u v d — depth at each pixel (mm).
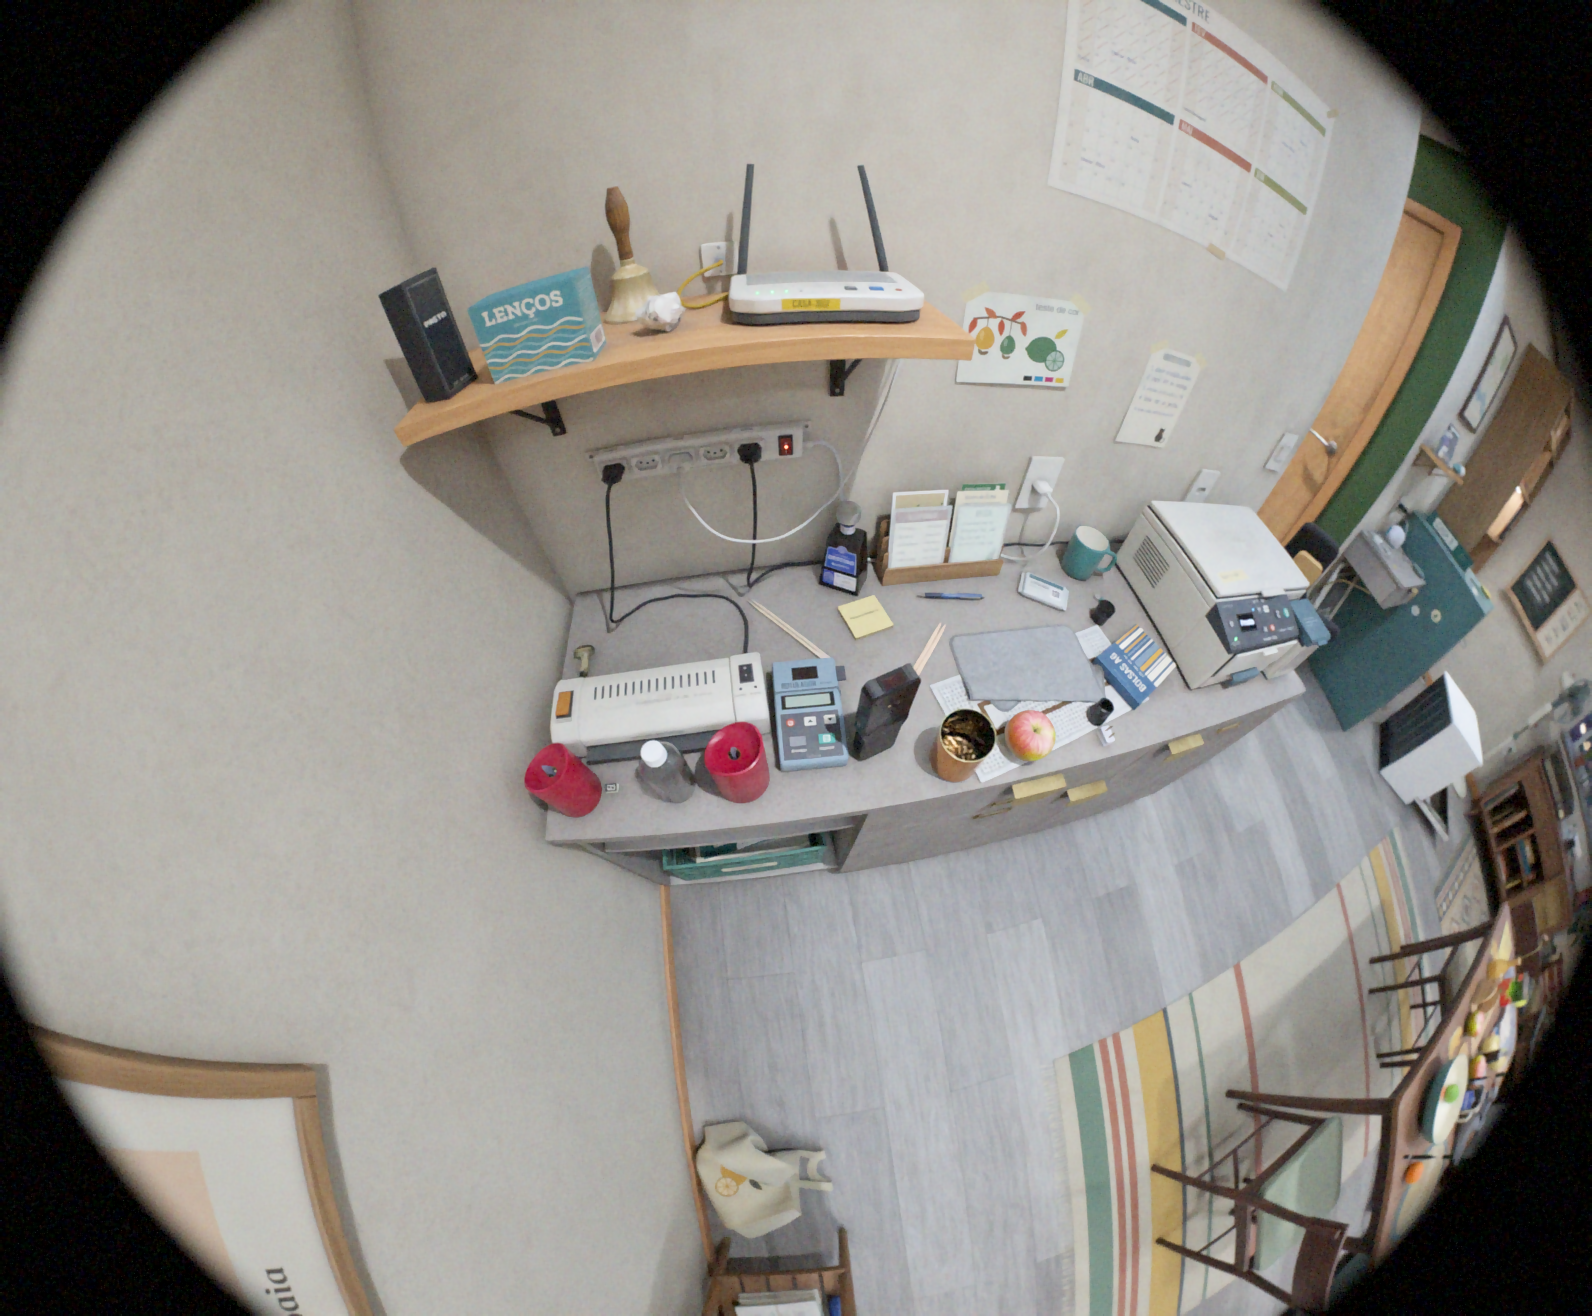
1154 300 483
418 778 406
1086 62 197
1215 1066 783
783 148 342
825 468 751
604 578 889
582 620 866
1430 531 760
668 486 739
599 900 818
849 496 806
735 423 661
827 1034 1050
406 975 303
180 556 144
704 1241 633
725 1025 1070
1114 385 626
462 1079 309
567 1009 579
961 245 451
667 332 400
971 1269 550
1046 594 846
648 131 303
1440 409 435
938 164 359
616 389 582
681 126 305
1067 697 725
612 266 437
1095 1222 565
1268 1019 812
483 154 271
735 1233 687
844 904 1259
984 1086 922
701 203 390
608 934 818
